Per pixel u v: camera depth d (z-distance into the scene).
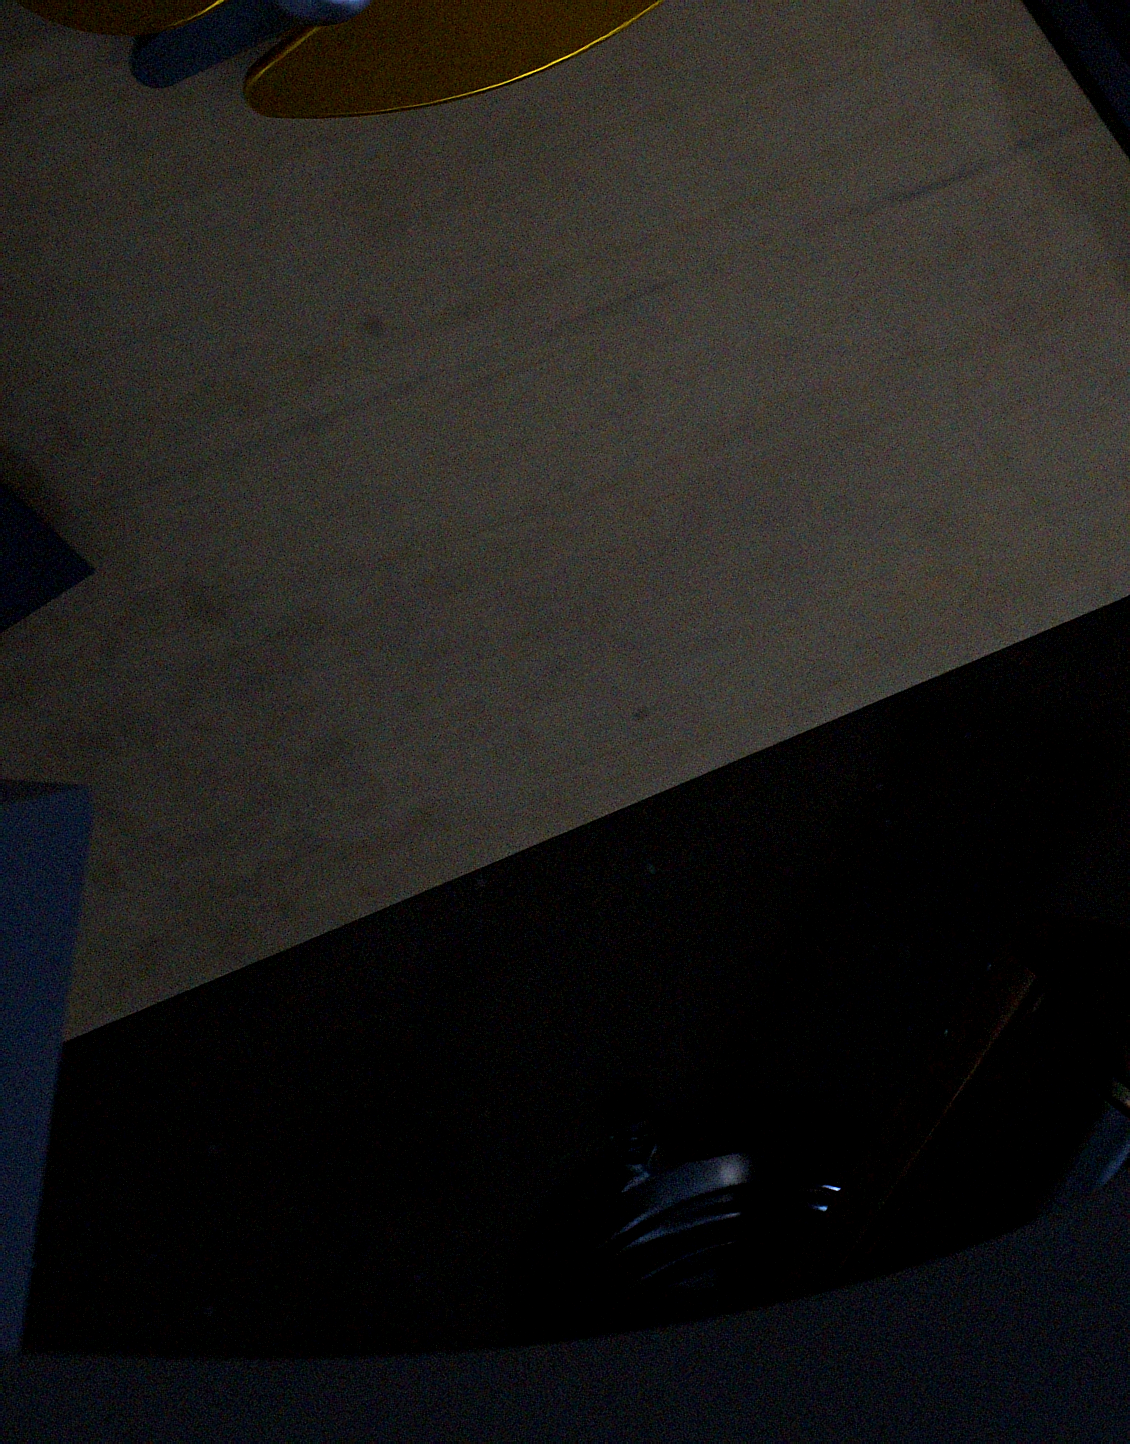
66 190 0.286
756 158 0.312
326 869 0.342
